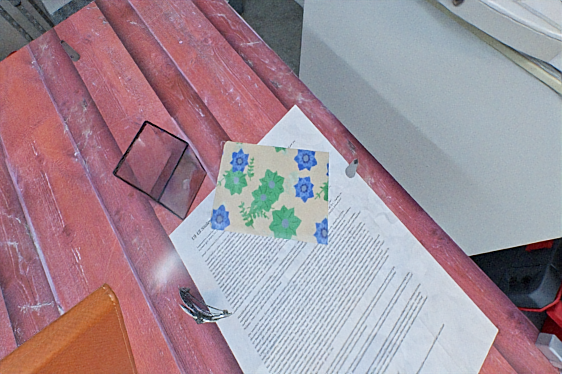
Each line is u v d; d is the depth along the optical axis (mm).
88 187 355
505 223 549
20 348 93
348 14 579
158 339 287
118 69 430
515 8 336
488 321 287
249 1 1637
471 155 525
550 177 428
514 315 289
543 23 326
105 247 325
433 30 449
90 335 110
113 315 119
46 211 344
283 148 369
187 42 449
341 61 684
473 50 416
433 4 423
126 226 334
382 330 286
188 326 292
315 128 381
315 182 349
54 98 411
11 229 336
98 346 118
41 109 404
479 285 301
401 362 275
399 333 285
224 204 341
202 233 329
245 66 427
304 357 278
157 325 292
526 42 343
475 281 302
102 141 381
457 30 419
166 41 451
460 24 408
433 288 300
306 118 388
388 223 329
